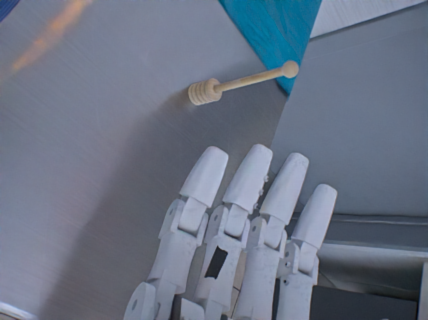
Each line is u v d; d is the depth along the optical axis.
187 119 0.350
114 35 0.298
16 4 0.243
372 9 0.673
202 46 0.371
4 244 0.230
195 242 0.147
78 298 0.262
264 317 0.148
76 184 0.267
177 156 0.338
